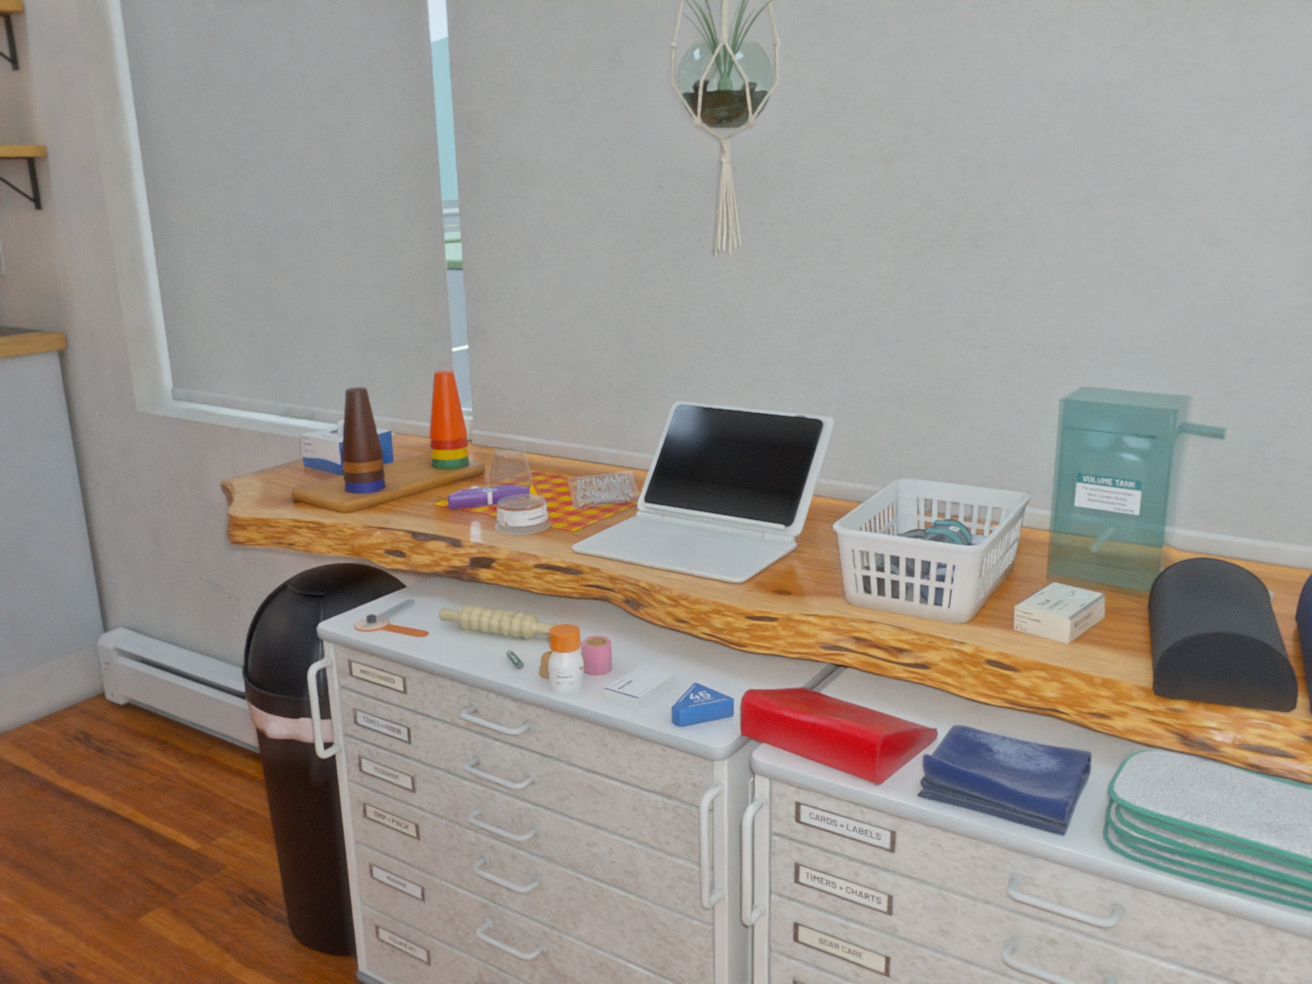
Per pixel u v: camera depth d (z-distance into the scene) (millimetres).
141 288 2581
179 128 2424
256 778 2491
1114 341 1499
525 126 1932
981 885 1113
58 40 2440
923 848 1138
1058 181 1490
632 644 1507
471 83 1973
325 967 1894
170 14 2353
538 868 1465
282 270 2354
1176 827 993
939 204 1582
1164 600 1241
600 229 1899
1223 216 1396
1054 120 1474
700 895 1268
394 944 1684
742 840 1213
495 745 1455
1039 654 1236
